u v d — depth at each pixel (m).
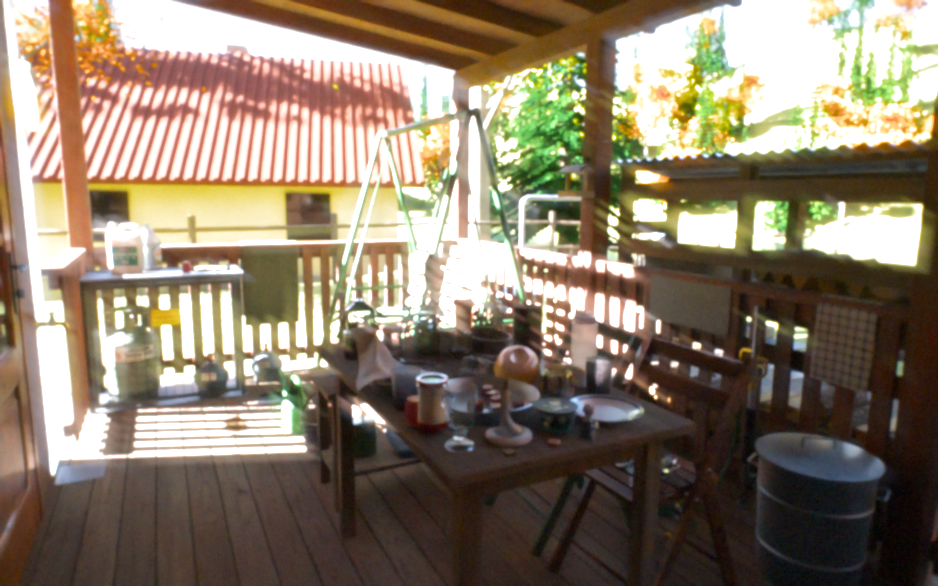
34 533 2.305
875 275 2.219
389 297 4.851
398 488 2.734
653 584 1.650
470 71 4.657
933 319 1.936
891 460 2.078
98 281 3.514
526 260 4.124
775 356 2.472
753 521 2.490
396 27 4.027
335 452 2.481
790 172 2.907
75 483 2.748
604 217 3.469
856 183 2.259
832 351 2.248
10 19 2.590
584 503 2.147
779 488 2.017
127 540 2.304
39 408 2.641
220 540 2.310
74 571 2.136
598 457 1.507
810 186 2.419
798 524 1.981
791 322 2.399
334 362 2.072
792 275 2.573
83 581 2.059
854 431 2.422
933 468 1.983
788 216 2.918
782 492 2.009
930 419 1.962
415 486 2.755
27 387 2.351
